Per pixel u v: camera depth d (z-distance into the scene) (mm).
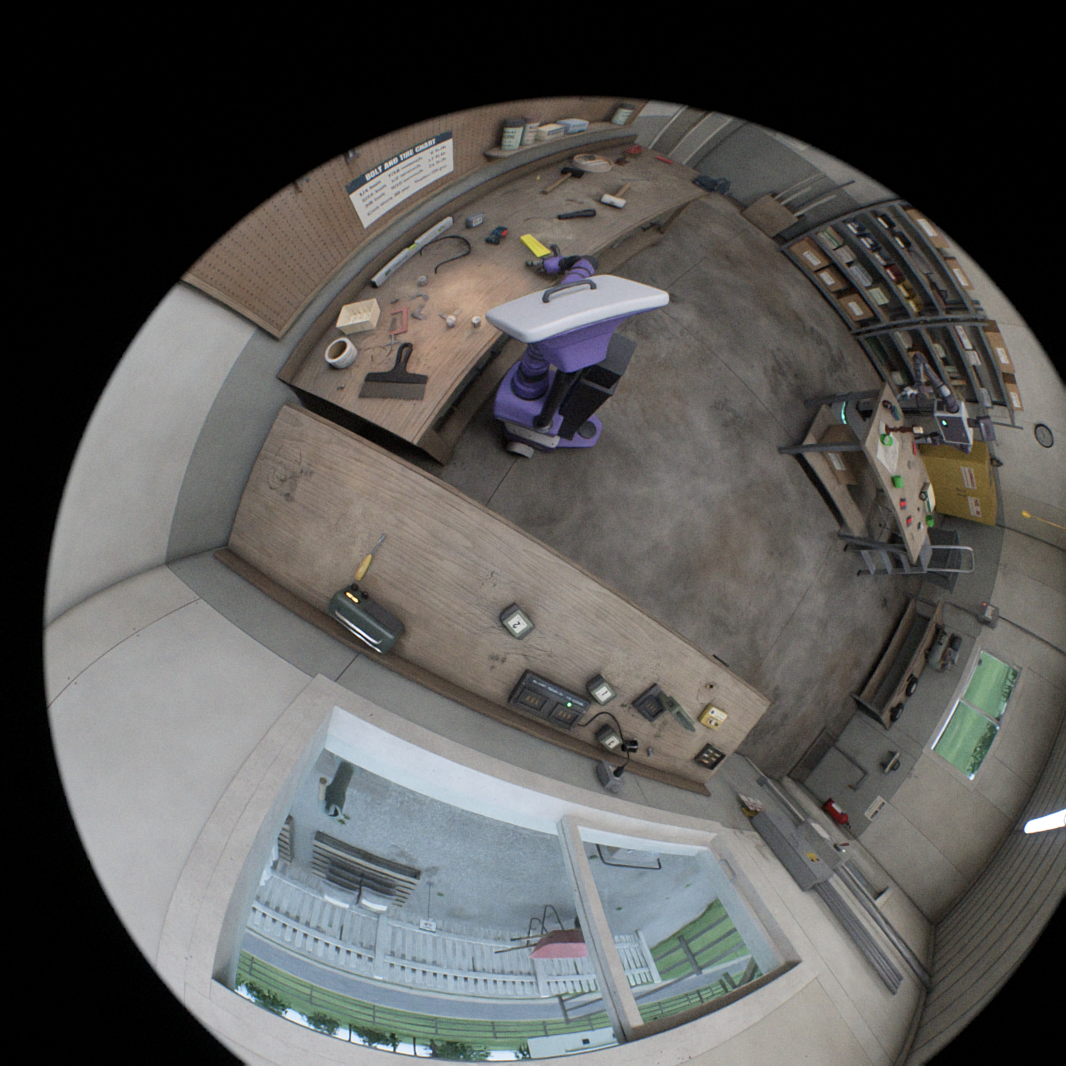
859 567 2678
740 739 1717
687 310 1517
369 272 492
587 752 1372
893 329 1179
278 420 678
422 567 1041
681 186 464
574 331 417
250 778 383
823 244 802
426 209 351
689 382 1749
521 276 702
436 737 909
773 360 1756
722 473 2037
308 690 689
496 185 380
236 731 428
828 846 1587
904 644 3234
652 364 1661
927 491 1453
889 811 2515
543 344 509
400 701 947
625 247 1111
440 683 1151
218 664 489
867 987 479
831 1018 352
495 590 1131
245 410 514
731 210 978
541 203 508
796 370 1812
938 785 2082
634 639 1325
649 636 1336
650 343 1597
